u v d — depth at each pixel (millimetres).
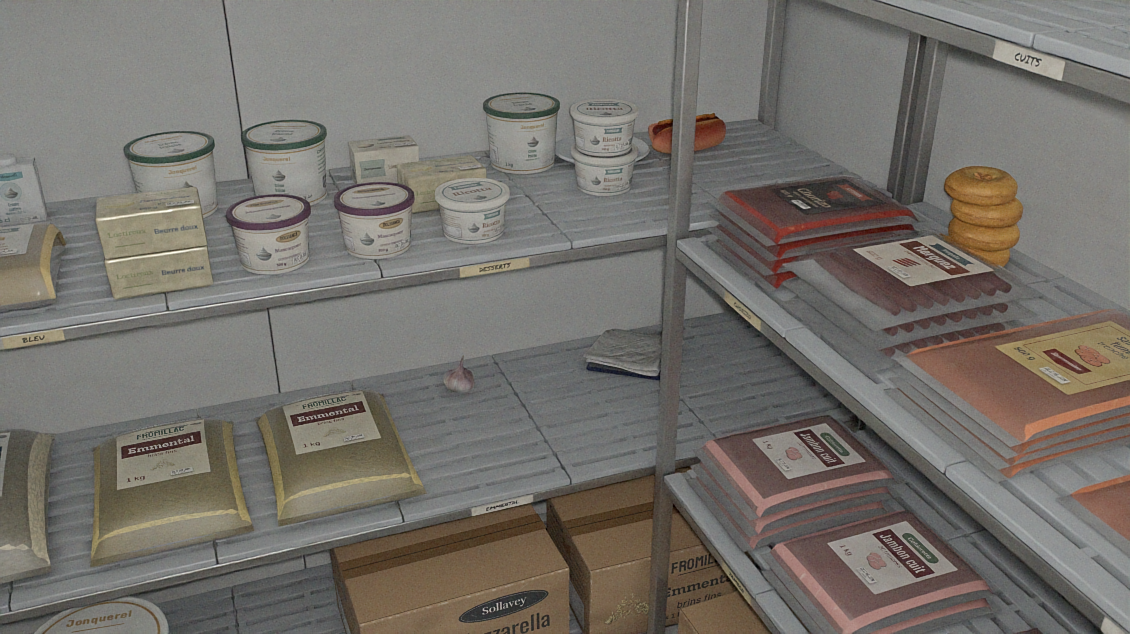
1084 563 903
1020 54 854
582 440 1811
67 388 1839
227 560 1545
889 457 1767
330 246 1503
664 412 1669
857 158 1880
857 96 1850
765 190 1465
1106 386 1060
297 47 1727
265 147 1572
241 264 1437
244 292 1375
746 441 1655
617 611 1931
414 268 1447
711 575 1972
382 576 1827
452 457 1765
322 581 2107
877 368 1191
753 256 1412
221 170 1770
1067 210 1447
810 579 1421
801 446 1639
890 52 1746
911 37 1594
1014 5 936
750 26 2009
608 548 1924
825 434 1669
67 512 1644
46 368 1810
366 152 1687
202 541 1554
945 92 1638
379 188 1495
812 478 1568
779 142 1925
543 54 1884
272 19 1694
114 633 1713
